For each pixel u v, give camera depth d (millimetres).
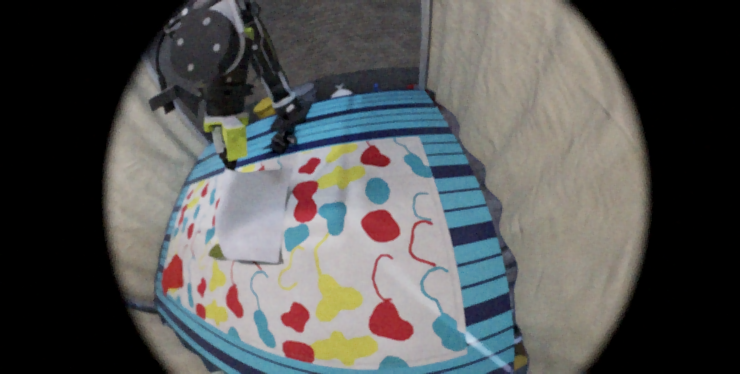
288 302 216
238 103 132
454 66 313
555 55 65
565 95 80
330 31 1094
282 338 181
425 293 213
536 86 118
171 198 360
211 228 301
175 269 229
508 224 217
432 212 279
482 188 1154
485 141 281
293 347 173
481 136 283
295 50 1202
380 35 1191
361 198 306
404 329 188
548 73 87
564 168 104
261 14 705
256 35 191
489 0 99
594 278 52
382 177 326
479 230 252
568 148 99
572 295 73
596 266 55
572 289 76
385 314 203
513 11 75
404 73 1616
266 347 168
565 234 110
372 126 416
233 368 127
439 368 145
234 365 132
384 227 274
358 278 235
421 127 399
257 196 244
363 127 417
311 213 299
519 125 172
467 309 190
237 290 222
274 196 276
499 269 212
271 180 243
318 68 1464
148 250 202
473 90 254
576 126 82
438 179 313
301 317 203
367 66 1524
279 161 387
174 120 335
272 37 984
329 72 1535
